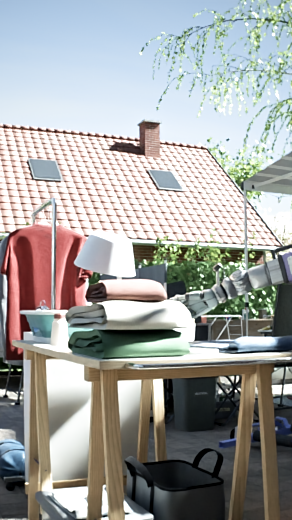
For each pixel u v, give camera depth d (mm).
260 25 10586
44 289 3107
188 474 2210
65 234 3171
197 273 9542
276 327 4902
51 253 3030
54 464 2501
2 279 3122
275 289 10100
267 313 10045
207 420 4504
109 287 1522
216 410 4873
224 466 3372
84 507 1806
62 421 2530
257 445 3909
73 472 2529
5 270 3041
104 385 1531
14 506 2606
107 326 1443
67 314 1710
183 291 5533
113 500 1471
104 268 1839
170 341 1507
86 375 1560
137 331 1527
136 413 2662
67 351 1737
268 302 10004
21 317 3064
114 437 1510
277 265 1913
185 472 2230
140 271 5810
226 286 1961
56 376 2537
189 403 4453
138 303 1529
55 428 2516
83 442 2558
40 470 2163
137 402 2668
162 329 1556
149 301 1566
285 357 1519
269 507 1632
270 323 9042
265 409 1695
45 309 2838
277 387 7045
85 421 2569
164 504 1860
